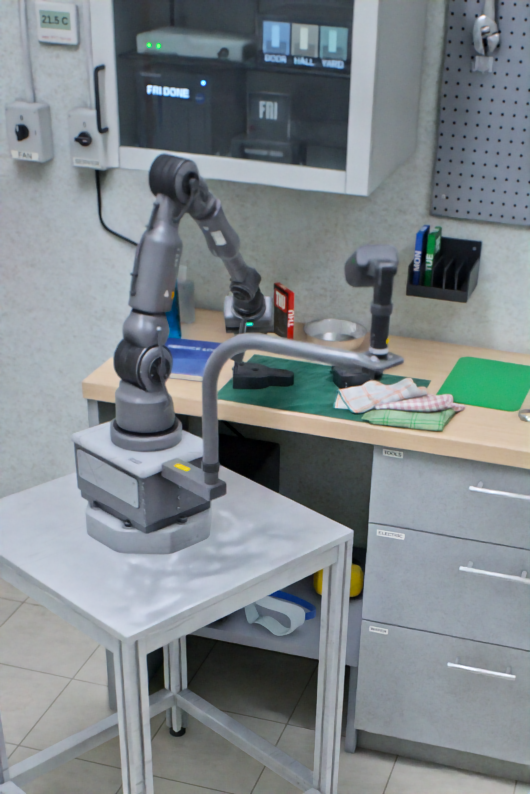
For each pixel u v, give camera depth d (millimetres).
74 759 2898
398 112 2403
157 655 3191
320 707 2506
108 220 2920
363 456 3071
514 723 2739
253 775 2878
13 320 3142
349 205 2739
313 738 3006
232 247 2130
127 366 2052
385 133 2330
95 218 2927
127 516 2144
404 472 2475
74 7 2655
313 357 1818
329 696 2469
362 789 2852
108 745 2948
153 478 2081
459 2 2437
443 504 2490
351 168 2266
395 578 2619
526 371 2701
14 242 3021
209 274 2923
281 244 2832
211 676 3208
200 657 3279
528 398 2579
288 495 3195
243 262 2192
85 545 2188
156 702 2868
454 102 2540
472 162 2595
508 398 2564
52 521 2258
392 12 2207
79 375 3175
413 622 2668
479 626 2625
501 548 2507
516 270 2713
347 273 1769
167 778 2855
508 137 2548
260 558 2176
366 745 2974
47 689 3128
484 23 2422
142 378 2050
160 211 1975
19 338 3166
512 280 2728
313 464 3124
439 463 2443
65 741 2731
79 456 2173
